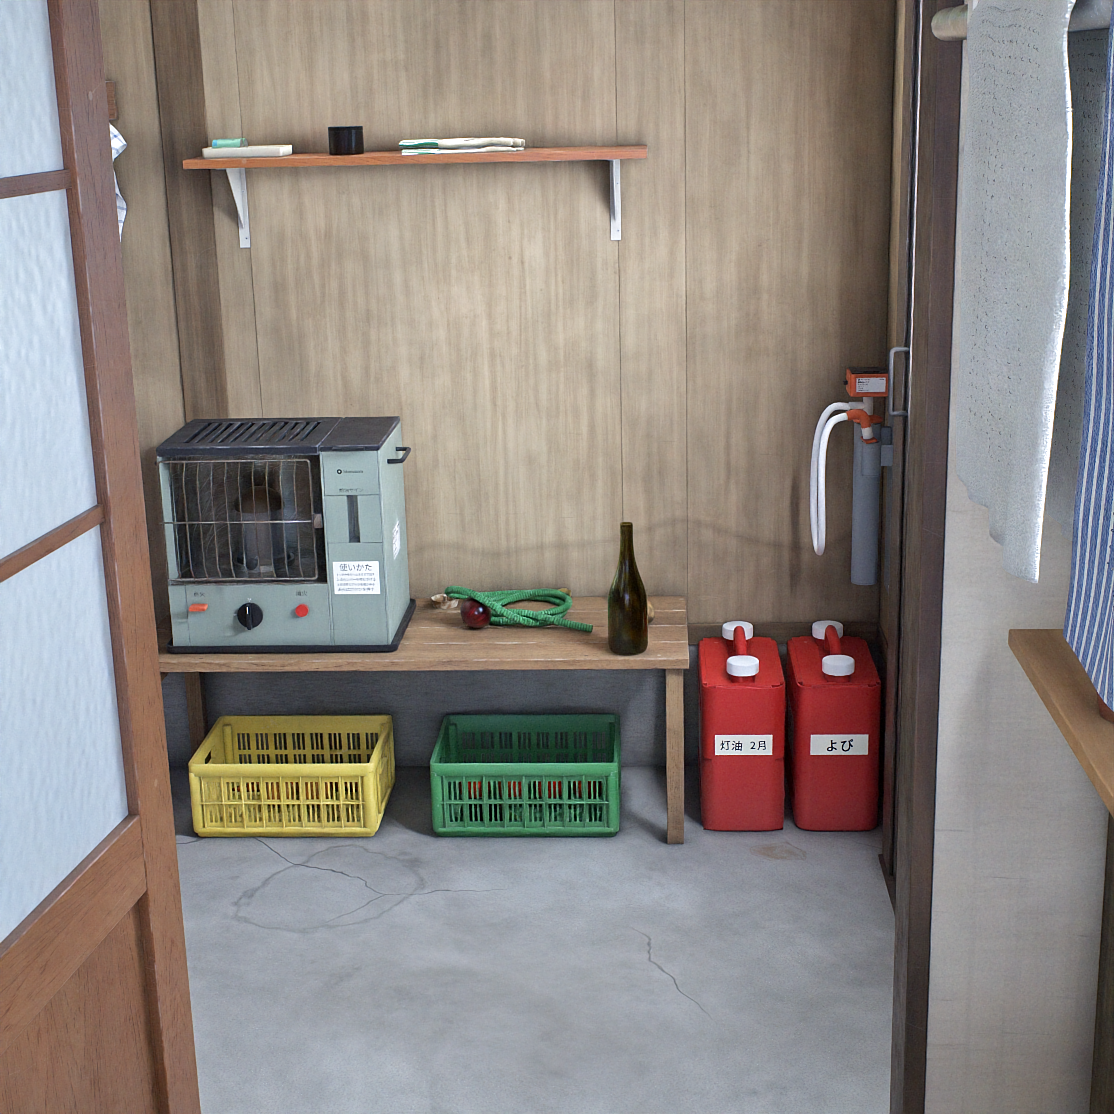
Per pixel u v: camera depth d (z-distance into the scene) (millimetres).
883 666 4100
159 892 2041
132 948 2003
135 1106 2022
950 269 1861
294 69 3891
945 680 1991
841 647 4060
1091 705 1655
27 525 1731
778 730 3852
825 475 4078
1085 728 1599
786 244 3938
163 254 4019
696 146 3890
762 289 3969
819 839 3869
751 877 3697
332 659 3778
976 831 2039
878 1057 3019
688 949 3404
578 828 3898
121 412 1906
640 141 3894
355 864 3806
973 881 2057
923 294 1908
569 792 4122
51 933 1772
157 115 3934
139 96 3925
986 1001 2098
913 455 1995
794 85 3844
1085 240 1279
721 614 4184
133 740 1959
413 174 3940
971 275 1416
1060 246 1142
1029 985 2090
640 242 3954
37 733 1763
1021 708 1995
